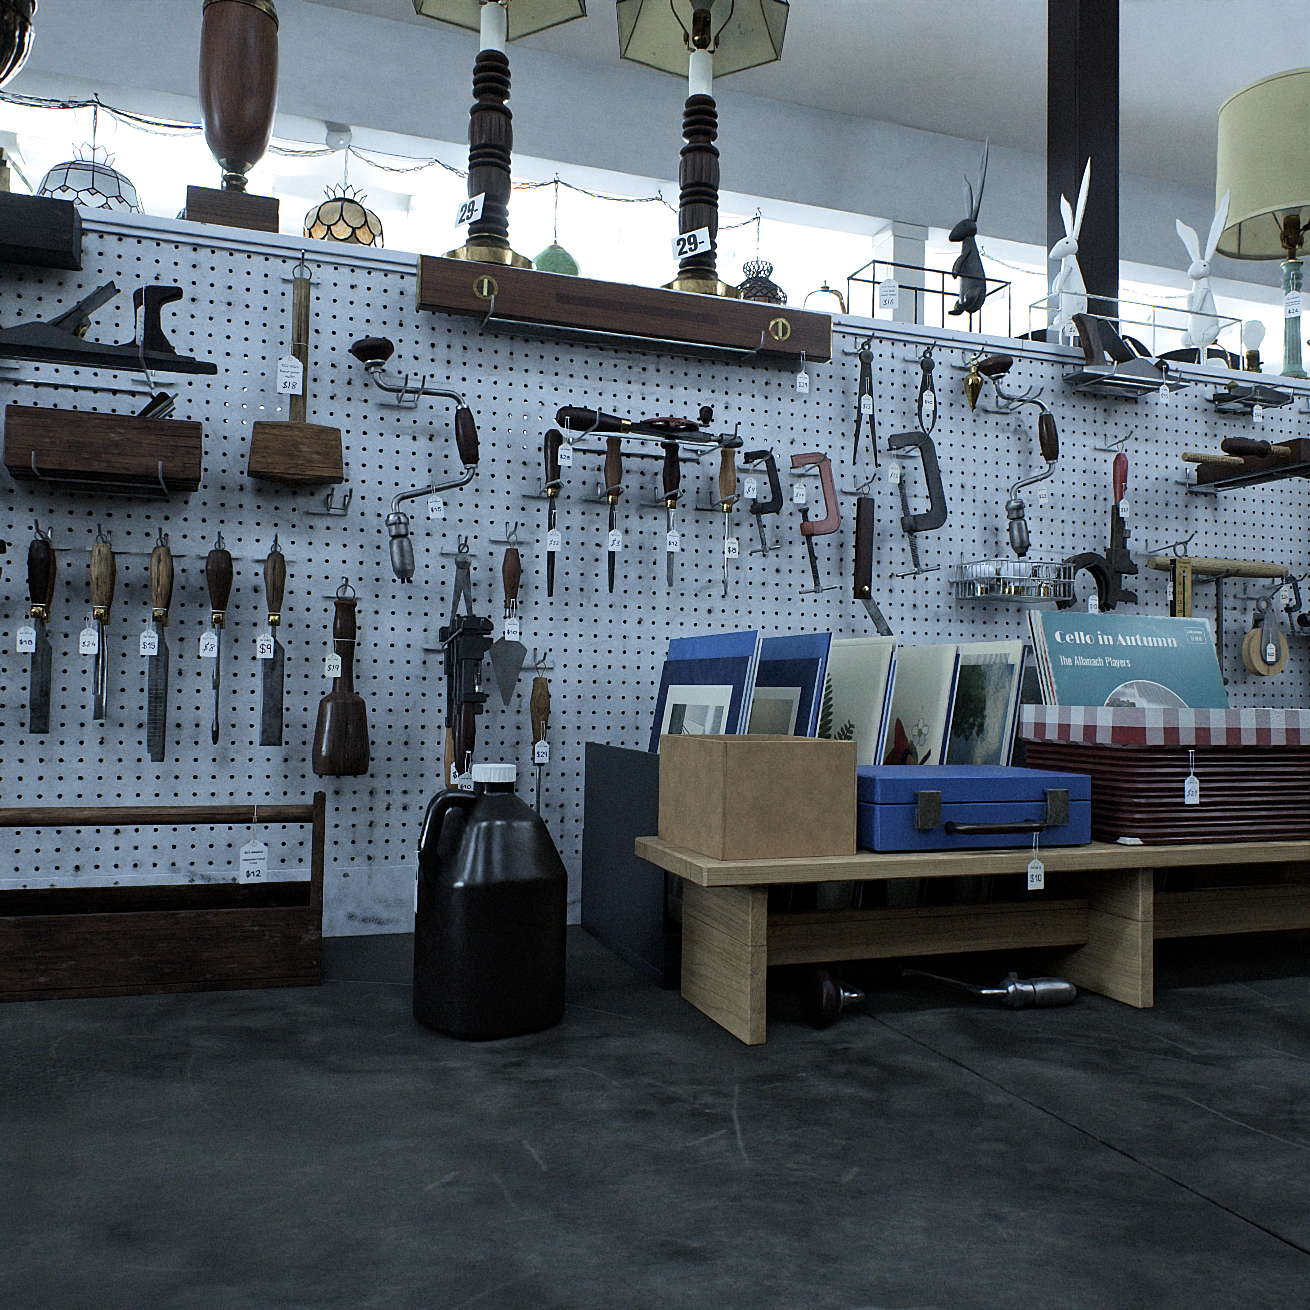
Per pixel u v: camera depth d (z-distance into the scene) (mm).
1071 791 1409
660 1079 1133
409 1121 1012
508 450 1864
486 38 1922
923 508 2123
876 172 5808
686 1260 773
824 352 1999
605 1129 1001
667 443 1850
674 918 1623
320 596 1758
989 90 5514
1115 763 1442
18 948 1367
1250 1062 1219
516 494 1866
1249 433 2394
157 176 5998
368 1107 1044
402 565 1739
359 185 6225
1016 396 2138
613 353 1930
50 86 4664
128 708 1663
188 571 1697
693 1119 1028
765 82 5477
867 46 5158
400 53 5021
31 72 4560
